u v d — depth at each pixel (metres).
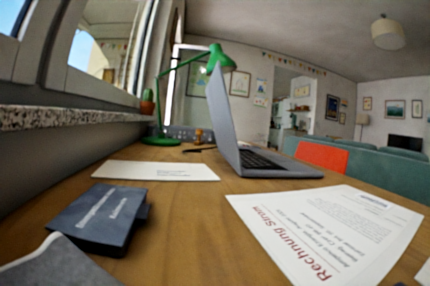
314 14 1.751
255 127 3.358
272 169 0.371
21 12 0.098
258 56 3.199
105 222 0.117
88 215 0.119
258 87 3.273
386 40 1.180
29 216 0.095
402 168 0.728
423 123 1.876
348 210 0.200
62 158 0.218
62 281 0.051
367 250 0.107
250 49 3.151
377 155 0.963
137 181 0.258
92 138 0.327
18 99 0.161
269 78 3.298
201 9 2.088
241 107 3.254
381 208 0.191
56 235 0.077
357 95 3.843
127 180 0.254
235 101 3.218
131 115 0.511
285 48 3.018
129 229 0.118
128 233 0.114
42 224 0.096
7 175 0.093
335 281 0.082
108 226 0.113
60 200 0.146
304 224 0.171
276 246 0.134
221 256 0.121
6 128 0.077
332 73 3.616
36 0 0.107
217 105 0.430
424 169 0.541
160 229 0.148
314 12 1.709
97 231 0.103
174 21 1.272
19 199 0.109
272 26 2.326
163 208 0.189
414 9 0.607
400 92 2.469
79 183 0.204
